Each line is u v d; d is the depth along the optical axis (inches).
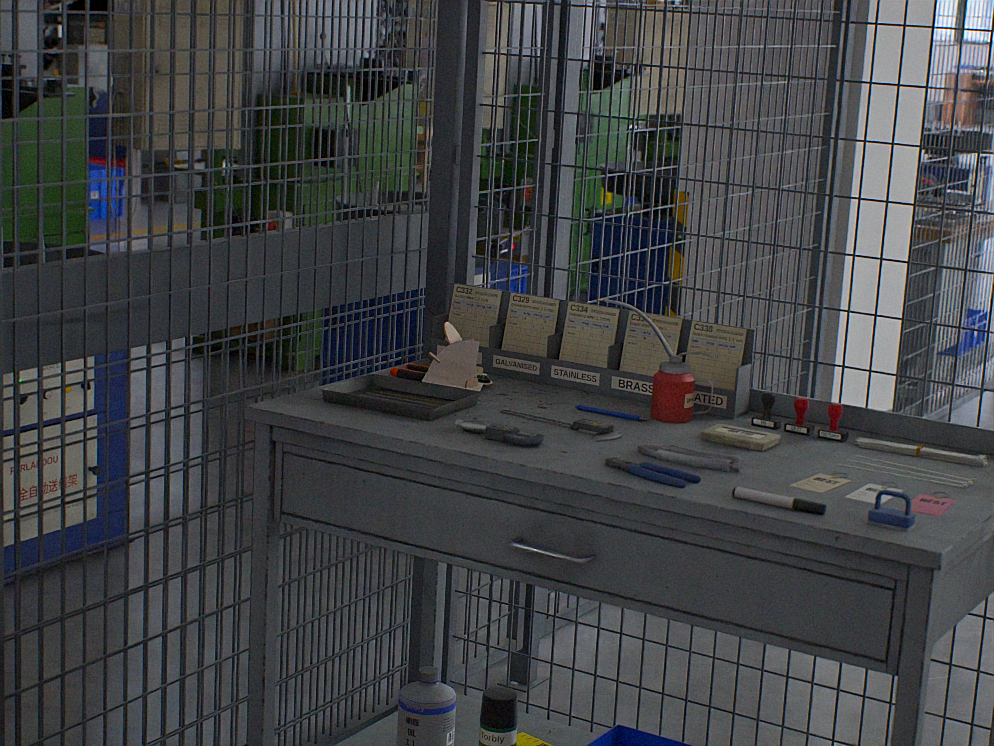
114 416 196.89
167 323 122.04
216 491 225.82
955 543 96.87
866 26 214.65
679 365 120.21
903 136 231.78
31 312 111.09
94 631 176.61
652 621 187.78
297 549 204.92
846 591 99.01
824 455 113.87
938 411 268.95
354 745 131.23
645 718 162.73
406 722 128.14
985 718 166.89
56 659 169.05
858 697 170.29
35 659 168.78
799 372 226.11
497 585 196.37
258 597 121.34
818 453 114.29
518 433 113.43
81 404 192.04
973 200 119.06
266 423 117.96
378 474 114.85
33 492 187.78
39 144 106.41
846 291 222.70
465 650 159.41
